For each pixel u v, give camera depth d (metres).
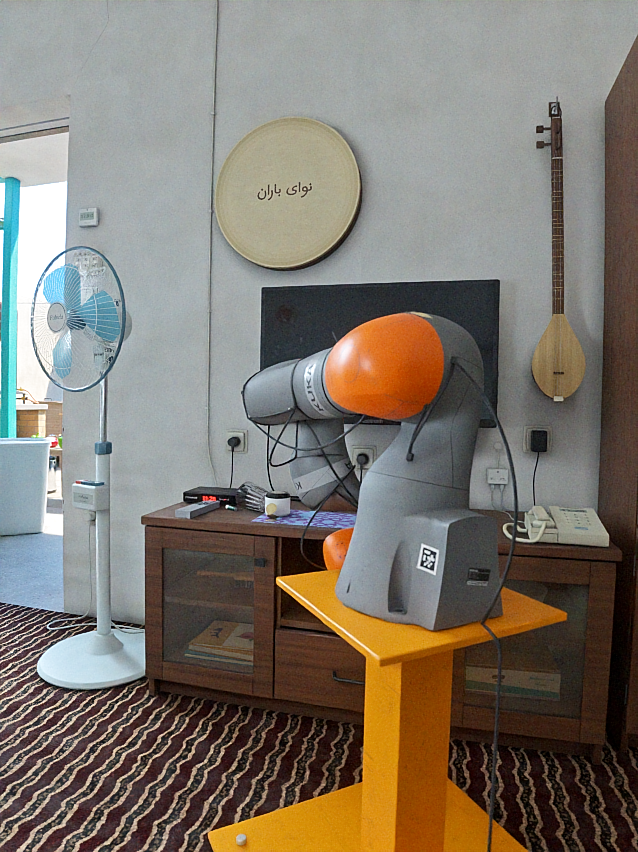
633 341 1.274
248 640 1.583
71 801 1.056
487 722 1.236
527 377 1.616
